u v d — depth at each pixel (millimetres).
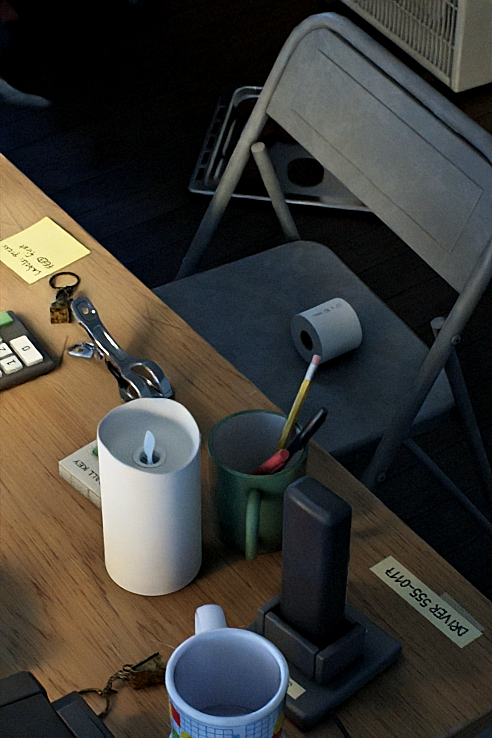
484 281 1892
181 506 1364
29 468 1531
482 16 3261
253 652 1235
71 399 1599
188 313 2200
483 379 2763
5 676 1357
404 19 3432
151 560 1391
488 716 1341
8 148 3244
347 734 1310
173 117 3325
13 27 3405
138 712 1331
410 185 1983
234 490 1406
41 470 1530
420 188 1970
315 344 2095
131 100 3370
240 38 3550
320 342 2083
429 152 1962
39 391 1607
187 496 1363
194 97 3379
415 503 2556
